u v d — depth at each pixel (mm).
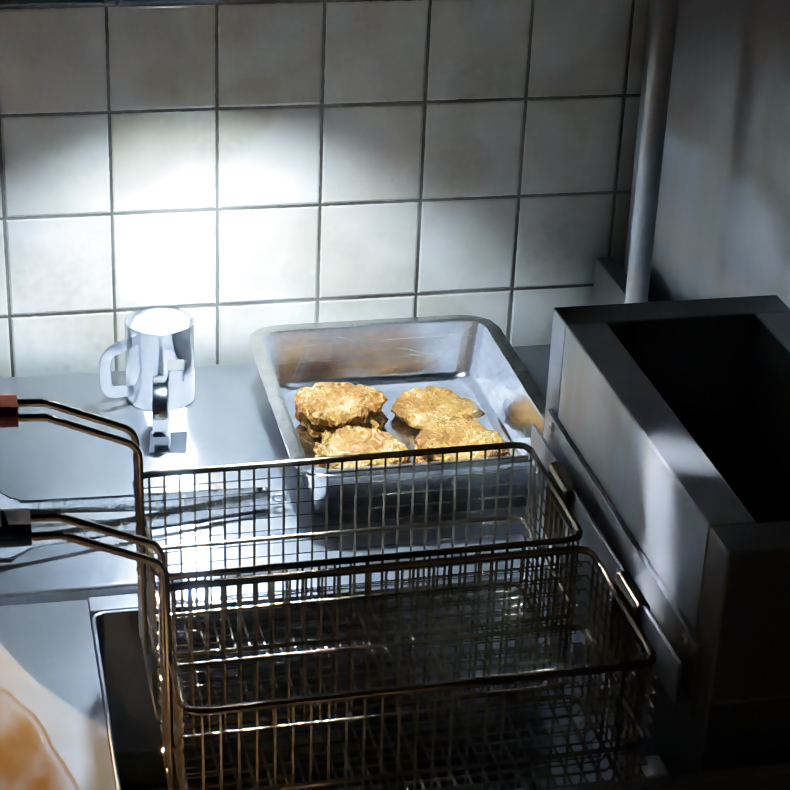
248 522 1770
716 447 1663
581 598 1596
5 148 1929
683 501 1351
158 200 1988
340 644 1602
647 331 1611
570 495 1550
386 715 1513
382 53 1970
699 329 1621
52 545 1701
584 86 2035
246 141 1981
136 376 1947
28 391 1987
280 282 2059
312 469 1598
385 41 1965
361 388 1951
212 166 1985
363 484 1752
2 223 1963
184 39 1919
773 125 1720
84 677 1548
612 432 1491
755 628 1309
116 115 1938
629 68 2037
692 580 1343
